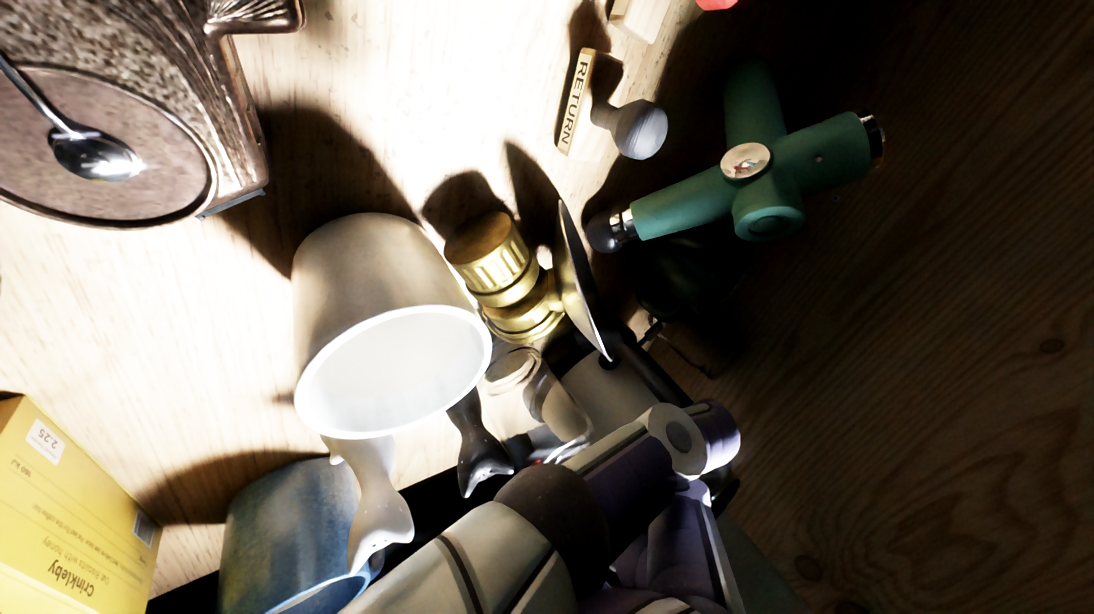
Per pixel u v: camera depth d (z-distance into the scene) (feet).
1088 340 0.820
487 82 0.599
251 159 0.383
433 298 0.449
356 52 0.476
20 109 0.284
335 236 0.529
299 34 0.435
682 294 1.061
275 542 0.702
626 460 0.207
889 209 1.082
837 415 1.221
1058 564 0.872
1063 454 0.856
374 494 0.700
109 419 0.558
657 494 0.205
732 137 0.823
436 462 1.249
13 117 0.285
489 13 0.542
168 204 0.368
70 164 0.307
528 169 0.753
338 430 0.468
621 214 0.932
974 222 0.947
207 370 0.603
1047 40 0.840
